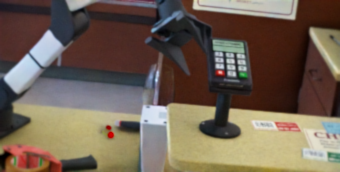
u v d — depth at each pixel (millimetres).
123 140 2289
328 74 3178
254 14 3539
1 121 2219
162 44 1932
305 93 3543
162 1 1957
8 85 2170
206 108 1972
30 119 2325
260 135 1860
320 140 1869
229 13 3535
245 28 3560
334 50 3276
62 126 2329
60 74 5091
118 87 5080
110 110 4739
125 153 2215
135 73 5102
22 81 2160
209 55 1814
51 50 2104
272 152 1783
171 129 1838
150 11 4919
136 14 4923
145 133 2039
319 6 3534
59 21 2051
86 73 5093
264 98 3672
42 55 2120
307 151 1806
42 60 2124
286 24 3558
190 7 3522
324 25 3564
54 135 2268
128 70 5041
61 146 2210
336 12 3545
